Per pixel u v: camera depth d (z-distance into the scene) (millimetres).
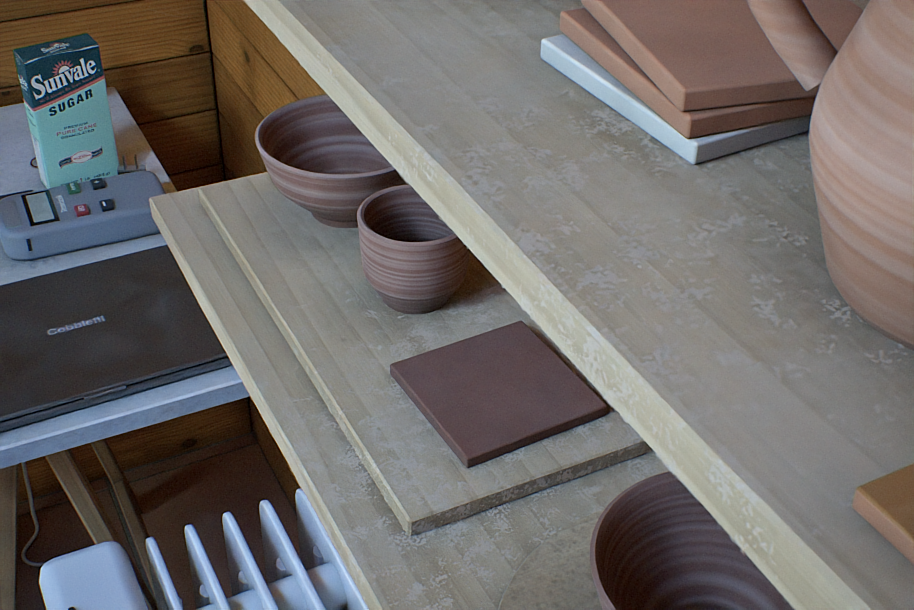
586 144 438
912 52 303
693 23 460
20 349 1198
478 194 408
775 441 311
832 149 328
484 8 537
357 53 496
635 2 475
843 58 333
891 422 318
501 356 781
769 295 364
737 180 419
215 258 905
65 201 1387
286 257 883
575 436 734
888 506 283
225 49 1702
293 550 1190
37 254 1353
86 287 1285
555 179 416
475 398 747
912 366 338
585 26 478
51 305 1258
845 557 280
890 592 272
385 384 770
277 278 862
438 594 651
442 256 791
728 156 433
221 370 1211
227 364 1209
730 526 308
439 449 722
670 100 425
